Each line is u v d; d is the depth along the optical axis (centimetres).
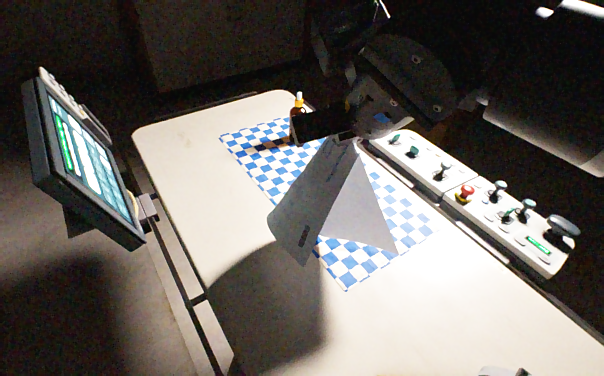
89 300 133.9
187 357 120.1
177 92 247.9
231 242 61.7
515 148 221.8
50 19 220.5
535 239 64.7
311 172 43.2
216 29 229.0
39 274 141.2
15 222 160.4
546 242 64.5
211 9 218.9
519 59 13.3
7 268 142.6
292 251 46.6
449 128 187.2
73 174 44.6
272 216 51.8
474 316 53.3
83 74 250.9
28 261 145.5
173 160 77.8
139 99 246.7
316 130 29.2
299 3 252.4
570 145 13.5
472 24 13.6
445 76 14.5
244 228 64.2
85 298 134.4
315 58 302.5
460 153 215.2
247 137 85.4
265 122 90.7
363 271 58.3
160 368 117.1
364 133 28.2
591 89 12.1
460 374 47.0
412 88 16.8
